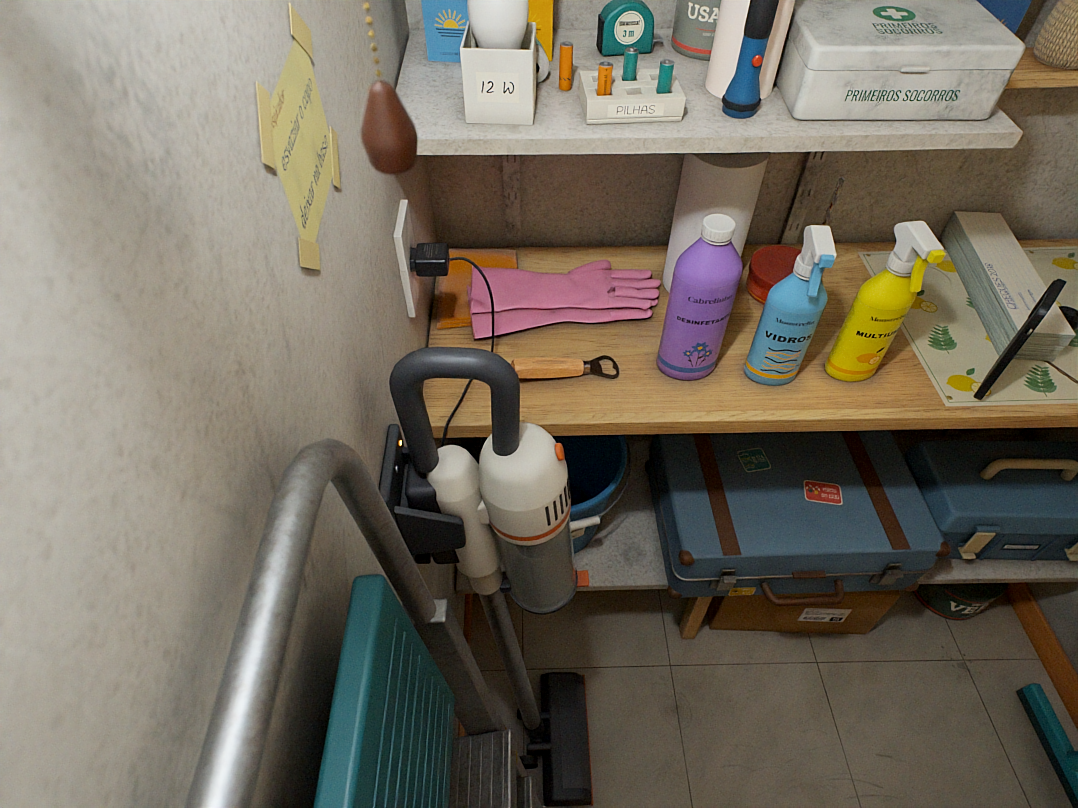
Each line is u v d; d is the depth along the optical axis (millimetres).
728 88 732
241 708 272
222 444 326
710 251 805
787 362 909
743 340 1006
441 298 1050
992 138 728
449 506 695
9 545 194
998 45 683
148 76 270
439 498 689
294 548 321
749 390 940
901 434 1603
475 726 790
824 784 1378
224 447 329
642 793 1362
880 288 841
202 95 314
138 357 258
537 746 1355
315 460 360
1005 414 916
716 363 974
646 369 964
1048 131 1047
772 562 1210
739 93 723
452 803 771
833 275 1109
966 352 992
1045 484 1299
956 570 1360
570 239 1162
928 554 1214
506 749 786
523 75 688
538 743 1359
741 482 1293
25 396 200
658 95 718
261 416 375
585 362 945
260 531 371
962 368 971
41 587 206
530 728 1312
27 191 203
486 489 679
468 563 786
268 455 384
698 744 1422
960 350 995
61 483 215
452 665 647
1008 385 950
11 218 197
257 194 376
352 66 595
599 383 945
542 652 1544
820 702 1481
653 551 1379
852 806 1354
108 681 238
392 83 780
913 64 692
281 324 408
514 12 657
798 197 1101
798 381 952
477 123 728
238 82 354
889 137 722
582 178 1077
